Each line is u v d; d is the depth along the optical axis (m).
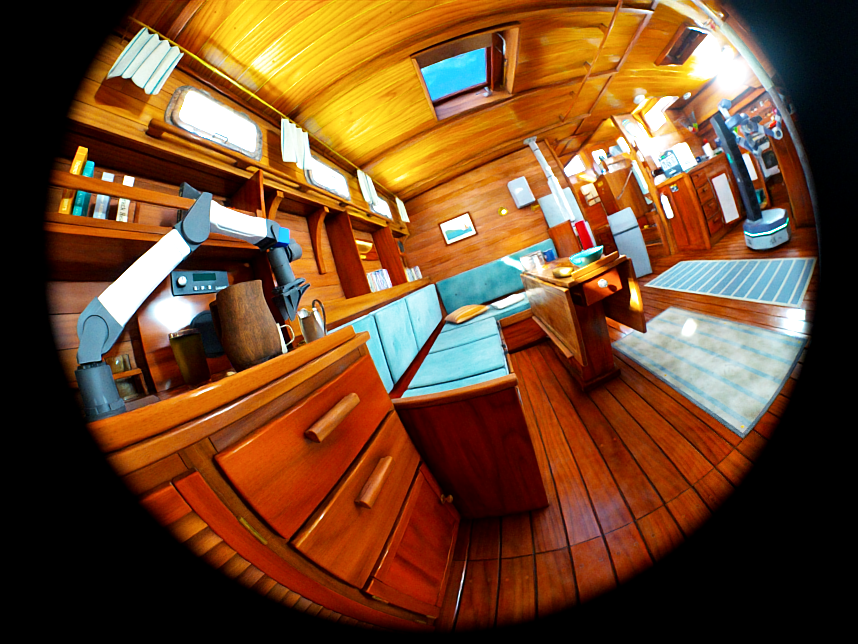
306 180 1.021
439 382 0.954
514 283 2.316
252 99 0.649
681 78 1.010
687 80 1.001
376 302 1.213
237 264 0.539
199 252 0.380
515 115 1.682
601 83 1.376
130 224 0.171
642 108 2.532
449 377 0.964
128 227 0.166
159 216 0.349
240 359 0.268
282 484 0.129
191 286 0.355
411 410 0.469
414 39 0.738
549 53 0.980
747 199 0.549
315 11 0.432
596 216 3.978
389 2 0.510
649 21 0.525
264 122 0.773
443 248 2.577
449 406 0.449
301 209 1.064
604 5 0.509
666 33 0.550
